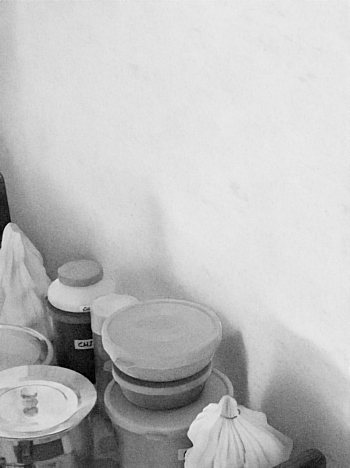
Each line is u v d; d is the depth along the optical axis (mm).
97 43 2122
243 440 1675
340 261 1650
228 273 1919
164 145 2000
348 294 1652
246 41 1720
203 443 1703
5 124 2584
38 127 2435
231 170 1837
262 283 1838
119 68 2073
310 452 1629
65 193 2397
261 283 1840
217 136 1849
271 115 1710
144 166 2079
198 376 1794
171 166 1997
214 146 1864
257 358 1904
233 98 1785
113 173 2190
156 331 1798
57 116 2342
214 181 1889
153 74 1975
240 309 1913
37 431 1778
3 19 2457
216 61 1801
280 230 1760
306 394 1805
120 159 2152
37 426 1794
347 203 1605
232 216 1867
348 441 1738
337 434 1758
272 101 1699
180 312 1842
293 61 1634
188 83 1886
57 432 1767
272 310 1832
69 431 1795
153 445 1788
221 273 1938
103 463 1929
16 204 2639
